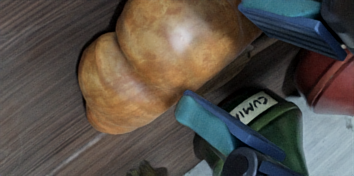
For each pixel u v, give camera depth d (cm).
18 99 17.5
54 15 15.6
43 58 17.0
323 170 49.6
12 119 18.1
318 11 14.0
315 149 50.5
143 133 30.9
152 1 15.7
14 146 19.7
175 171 43.2
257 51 32.0
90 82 16.8
